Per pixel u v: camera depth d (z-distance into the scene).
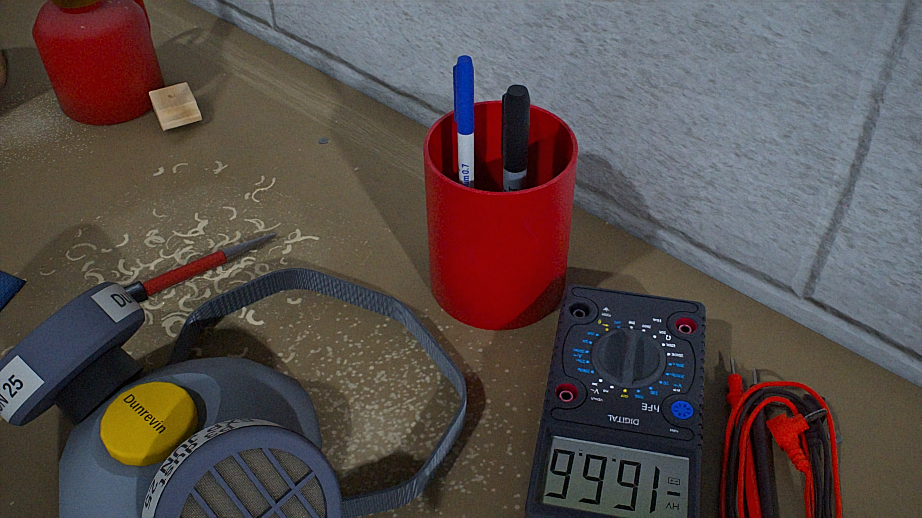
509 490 0.437
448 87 0.613
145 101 0.656
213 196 0.595
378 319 0.517
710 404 0.472
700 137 0.491
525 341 0.504
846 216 0.456
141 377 0.421
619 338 0.458
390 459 0.450
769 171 0.473
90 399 0.405
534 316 0.509
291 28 0.702
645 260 0.548
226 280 0.539
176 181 0.607
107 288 0.413
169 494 0.333
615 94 0.515
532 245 0.468
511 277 0.480
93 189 0.602
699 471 0.403
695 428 0.419
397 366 0.492
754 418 0.457
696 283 0.534
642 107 0.507
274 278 0.524
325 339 0.507
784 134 0.454
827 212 0.463
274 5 0.701
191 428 0.386
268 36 0.731
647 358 0.450
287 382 0.443
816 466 0.438
